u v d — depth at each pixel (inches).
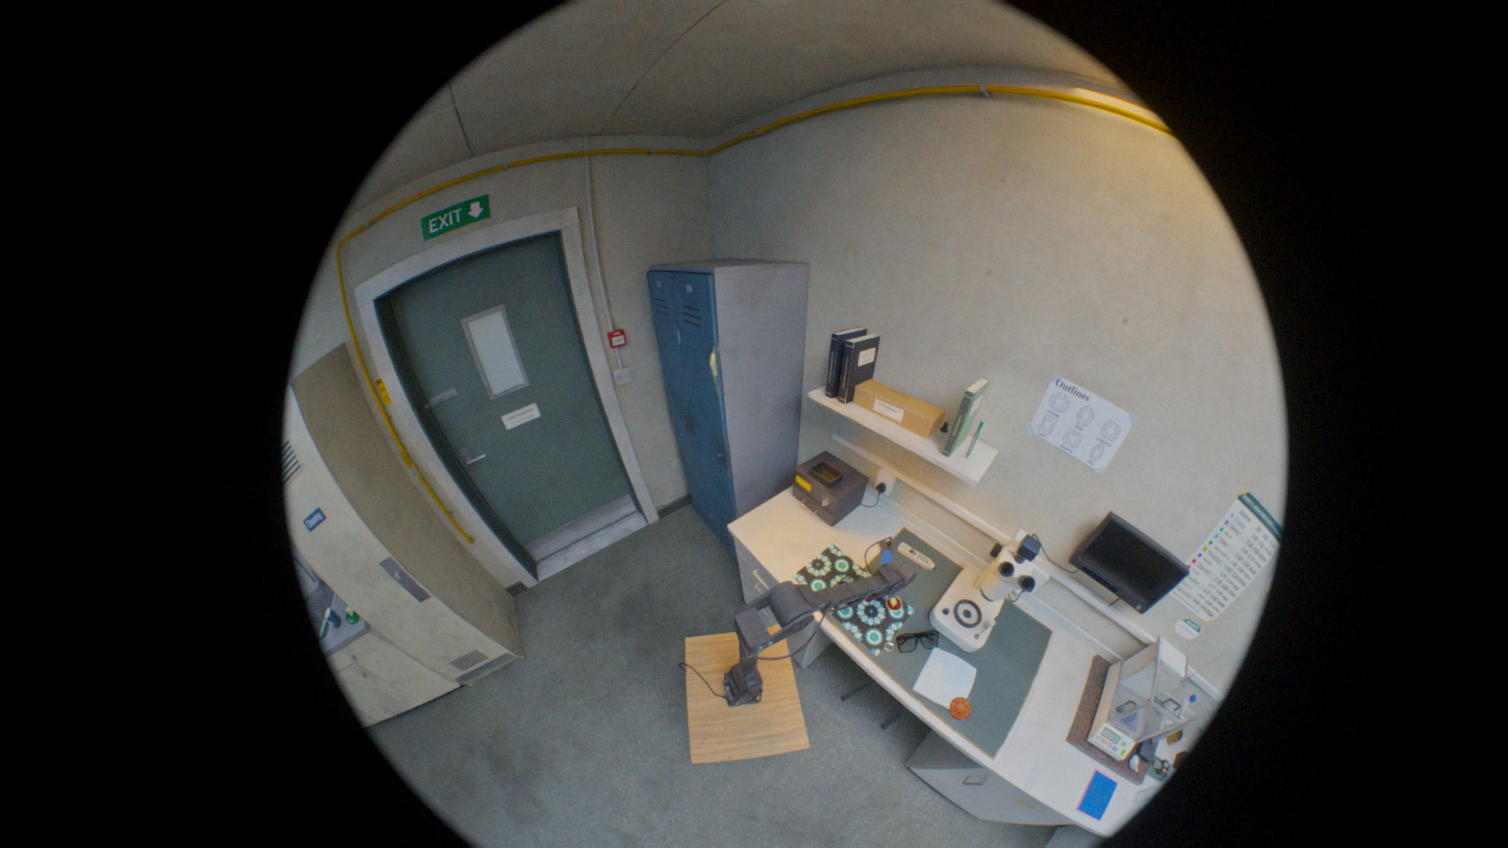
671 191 48.85
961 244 27.27
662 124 35.33
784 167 38.49
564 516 74.82
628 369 62.47
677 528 88.54
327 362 12.98
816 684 55.61
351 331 17.47
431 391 39.06
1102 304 18.89
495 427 52.72
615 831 26.84
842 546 45.91
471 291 37.58
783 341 49.20
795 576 41.65
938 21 8.10
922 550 45.03
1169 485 17.83
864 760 42.52
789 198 41.00
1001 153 18.65
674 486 89.69
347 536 16.70
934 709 26.68
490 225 30.78
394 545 25.52
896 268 34.56
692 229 56.39
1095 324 20.25
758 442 57.47
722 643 36.41
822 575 41.81
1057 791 14.37
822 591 23.67
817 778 40.15
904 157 26.13
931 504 45.57
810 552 45.00
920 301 34.26
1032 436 29.93
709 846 28.00
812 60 18.86
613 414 65.39
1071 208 16.82
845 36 13.55
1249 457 8.57
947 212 26.49
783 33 13.67
